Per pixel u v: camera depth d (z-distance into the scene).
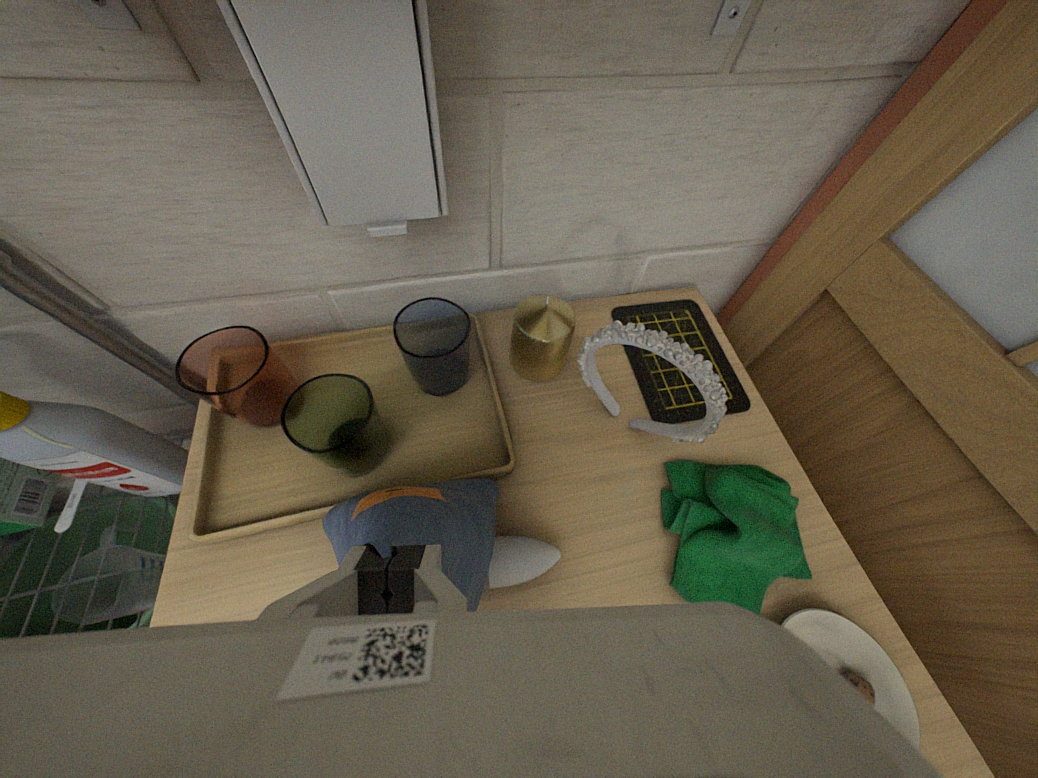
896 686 0.331
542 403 0.462
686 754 0.061
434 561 0.126
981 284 0.336
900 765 0.057
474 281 0.488
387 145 0.239
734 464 0.440
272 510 0.376
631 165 0.394
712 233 0.506
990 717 0.383
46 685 0.072
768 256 0.566
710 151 0.400
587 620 0.088
